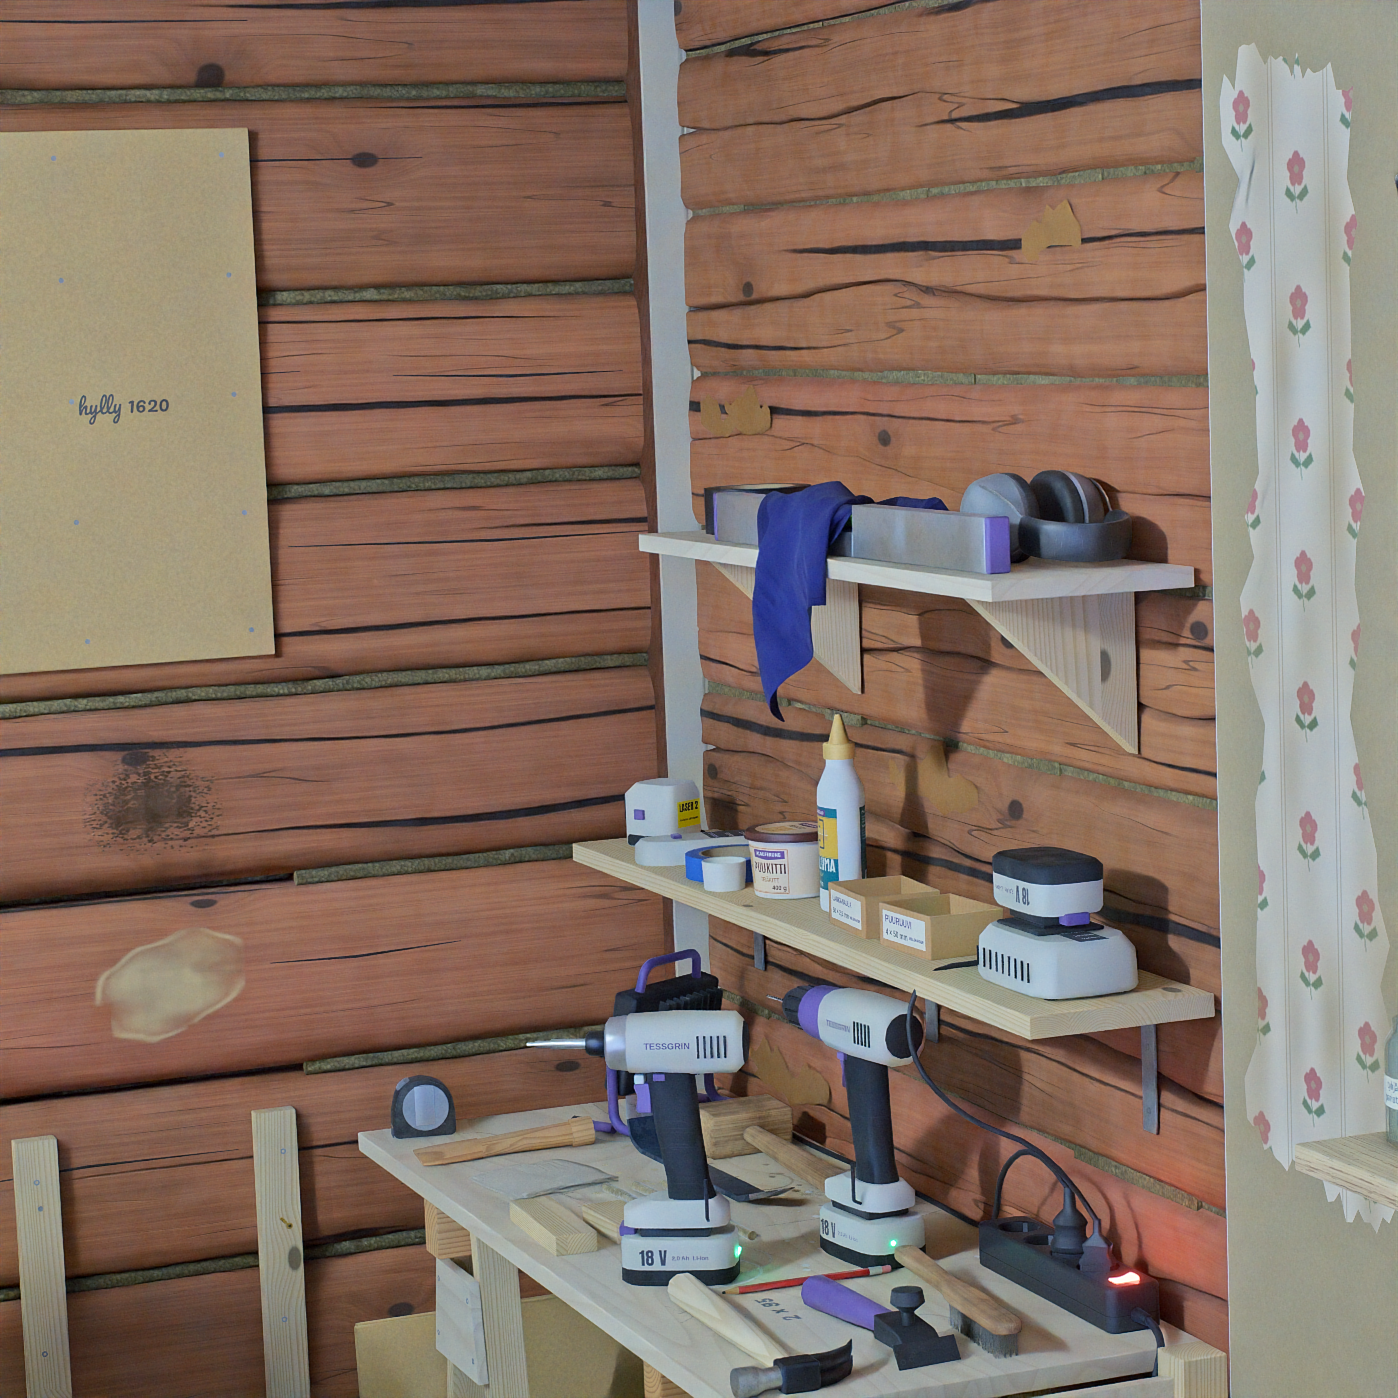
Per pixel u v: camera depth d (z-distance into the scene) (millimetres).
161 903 4066
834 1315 3259
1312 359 2817
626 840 4137
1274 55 2836
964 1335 3211
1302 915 2897
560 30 4135
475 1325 3848
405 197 4083
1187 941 3168
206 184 3982
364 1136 4074
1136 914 3254
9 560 3937
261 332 4035
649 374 4188
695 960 4092
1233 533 2954
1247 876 2976
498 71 4120
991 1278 3392
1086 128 3230
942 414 3555
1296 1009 2917
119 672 4009
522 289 4164
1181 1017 3112
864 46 3663
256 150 4013
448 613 4148
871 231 3680
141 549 3992
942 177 3527
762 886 3704
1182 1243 3222
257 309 4045
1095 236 3229
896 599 3693
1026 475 3395
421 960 4175
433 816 4164
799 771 3997
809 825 3733
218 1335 4124
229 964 4087
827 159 3767
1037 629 3169
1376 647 2763
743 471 4053
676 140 4158
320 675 4116
